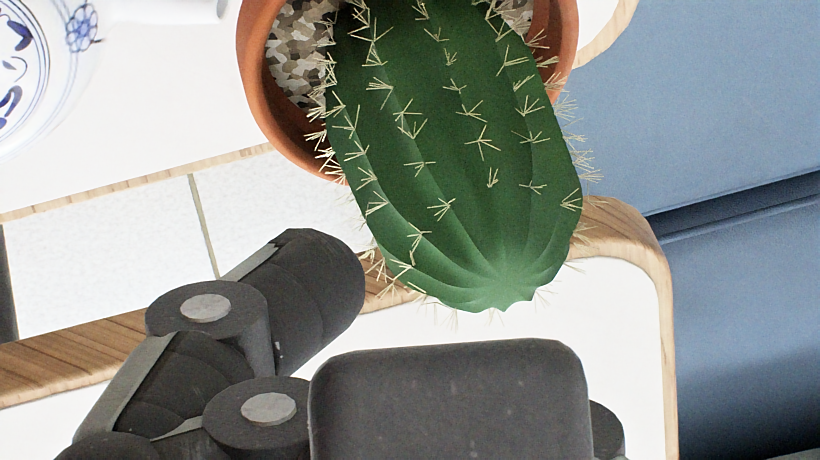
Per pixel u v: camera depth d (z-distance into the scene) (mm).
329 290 277
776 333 1188
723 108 1060
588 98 1033
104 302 1683
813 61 1053
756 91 1057
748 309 1169
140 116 616
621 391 754
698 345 1179
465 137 469
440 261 468
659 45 1021
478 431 128
